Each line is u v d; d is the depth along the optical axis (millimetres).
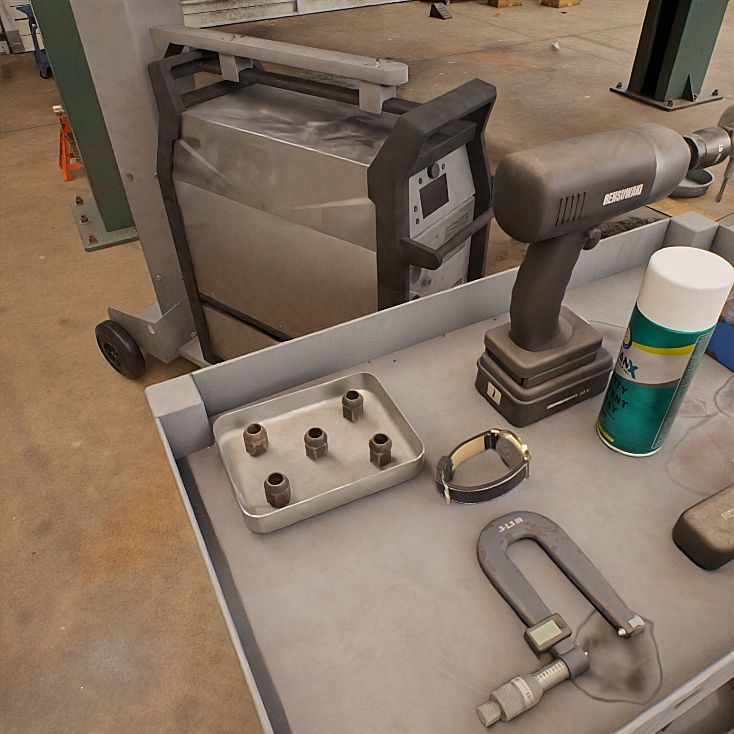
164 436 512
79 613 1233
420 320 674
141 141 1381
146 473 1508
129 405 1695
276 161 1082
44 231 2493
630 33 4799
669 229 789
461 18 5339
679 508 515
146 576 1293
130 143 1384
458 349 684
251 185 1140
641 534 497
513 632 438
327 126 1108
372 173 959
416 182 1022
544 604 440
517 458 526
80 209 2596
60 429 1630
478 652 428
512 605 444
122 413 1671
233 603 460
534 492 532
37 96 3910
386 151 928
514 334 564
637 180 466
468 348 685
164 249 1563
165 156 1248
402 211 958
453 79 3956
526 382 557
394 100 1020
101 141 2231
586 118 3347
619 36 4732
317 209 1063
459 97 963
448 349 684
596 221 477
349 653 429
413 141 894
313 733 391
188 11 5192
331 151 1016
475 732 389
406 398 626
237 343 1477
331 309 1177
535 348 557
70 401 1713
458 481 543
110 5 1203
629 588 461
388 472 514
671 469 547
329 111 1171
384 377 651
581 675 414
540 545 491
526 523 491
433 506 523
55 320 2013
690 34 3262
